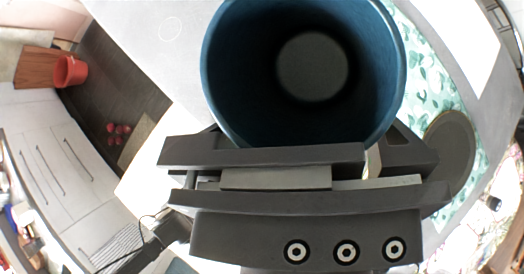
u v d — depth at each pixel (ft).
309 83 0.531
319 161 0.227
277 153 0.246
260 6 0.271
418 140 0.287
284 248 0.196
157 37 1.377
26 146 2.179
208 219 0.234
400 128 0.310
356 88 0.417
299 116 0.454
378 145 0.304
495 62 1.271
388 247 0.167
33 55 2.493
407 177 0.213
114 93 4.430
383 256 0.165
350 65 0.484
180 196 0.247
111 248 2.598
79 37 4.029
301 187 0.225
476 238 2.195
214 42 0.255
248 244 0.208
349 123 0.321
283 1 0.281
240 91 0.345
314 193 0.209
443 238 1.622
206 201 0.234
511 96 1.315
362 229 0.187
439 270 2.296
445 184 0.170
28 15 1.810
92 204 3.039
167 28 1.364
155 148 1.821
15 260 1.321
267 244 0.203
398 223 0.178
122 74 4.344
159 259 3.414
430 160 0.263
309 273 0.184
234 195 0.230
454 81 1.353
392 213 0.185
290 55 0.518
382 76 0.260
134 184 1.897
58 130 3.282
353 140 0.265
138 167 1.862
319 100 0.537
